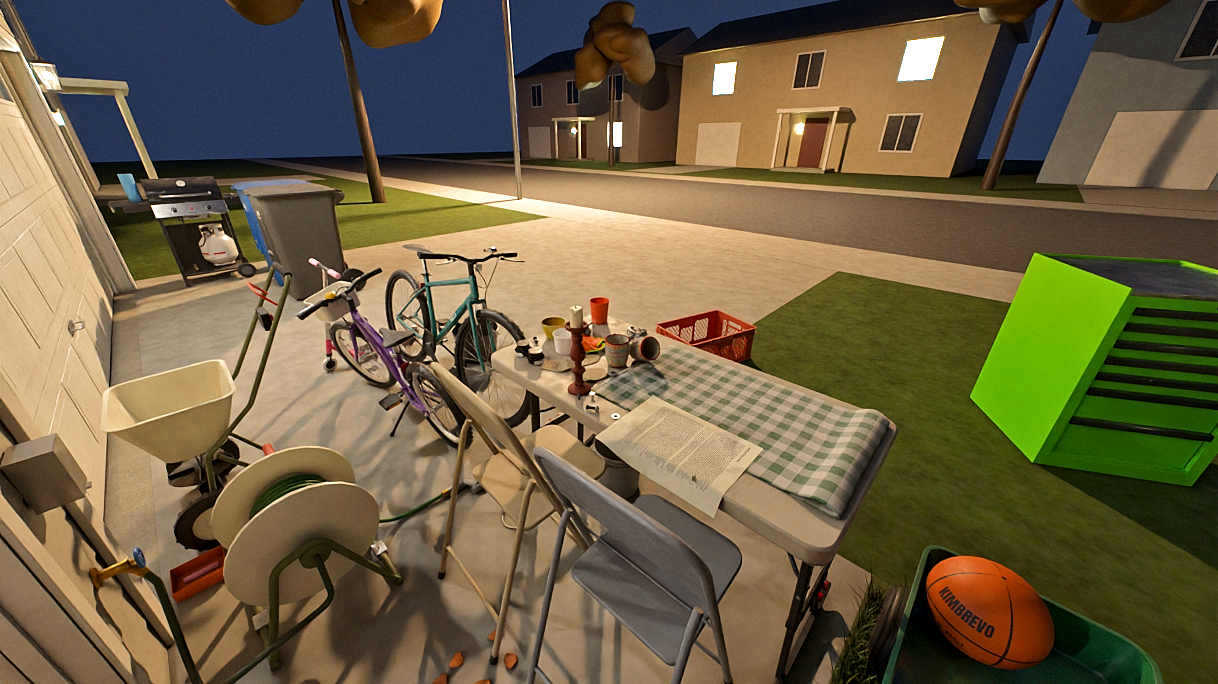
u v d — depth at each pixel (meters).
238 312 3.926
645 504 1.309
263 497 1.357
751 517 0.924
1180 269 2.013
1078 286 1.973
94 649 0.958
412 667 1.300
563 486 0.978
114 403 1.585
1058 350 2.042
